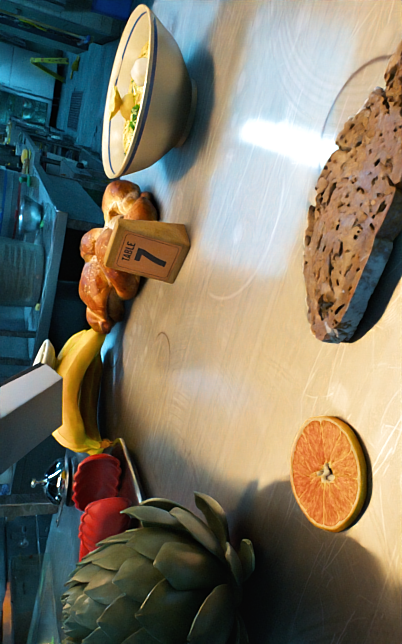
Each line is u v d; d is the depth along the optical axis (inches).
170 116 20.28
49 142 212.24
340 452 11.16
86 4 197.96
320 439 11.82
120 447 25.28
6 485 94.36
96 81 244.68
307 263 12.22
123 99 23.18
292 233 14.00
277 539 13.22
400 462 9.83
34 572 129.63
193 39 22.93
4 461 4.34
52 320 107.49
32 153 152.68
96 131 232.65
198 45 22.27
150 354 24.02
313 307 11.93
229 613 12.61
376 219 10.18
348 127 11.45
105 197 26.64
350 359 11.37
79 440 26.86
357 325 11.27
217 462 16.66
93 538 22.64
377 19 11.75
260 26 17.08
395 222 10.05
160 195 25.08
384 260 10.40
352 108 12.25
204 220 19.73
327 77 13.31
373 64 11.72
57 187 103.34
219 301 17.76
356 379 11.13
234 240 17.19
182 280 21.23
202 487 17.48
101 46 241.67
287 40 15.37
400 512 9.72
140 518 13.66
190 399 19.18
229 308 17.00
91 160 194.16
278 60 15.74
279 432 13.60
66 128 326.81
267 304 14.80
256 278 15.55
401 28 11.01
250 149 16.82
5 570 127.08
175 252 20.86
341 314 10.91
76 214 82.13
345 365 11.49
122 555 13.03
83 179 125.12
